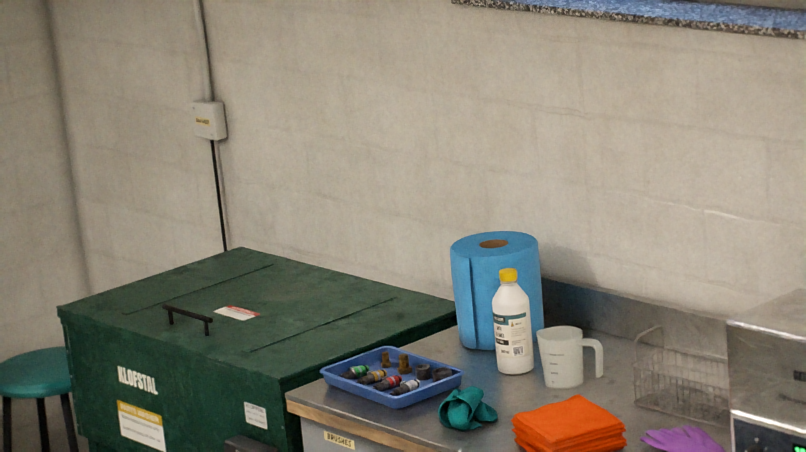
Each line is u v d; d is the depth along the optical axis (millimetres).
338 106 4666
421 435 3732
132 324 4508
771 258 3814
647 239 4040
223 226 5098
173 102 5161
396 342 4301
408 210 4572
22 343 5590
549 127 4167
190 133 5140
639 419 3711
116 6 5244
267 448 4165
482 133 4323
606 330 4160
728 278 3906
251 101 4912
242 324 4437
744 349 3333
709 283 3946
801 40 3635
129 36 5234
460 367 4053
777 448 3332
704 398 3779
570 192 4169
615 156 4048
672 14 3863
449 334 4246
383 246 4672
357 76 4588
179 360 4356
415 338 4336
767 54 3700
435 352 4149
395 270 4661
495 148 4305
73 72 5479
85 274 5694
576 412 3622
